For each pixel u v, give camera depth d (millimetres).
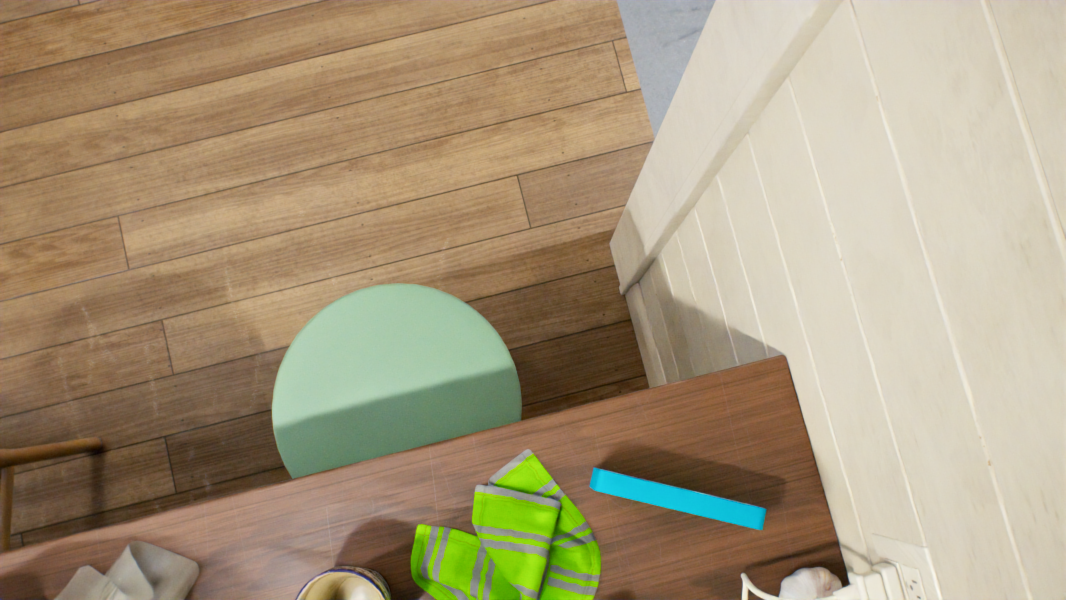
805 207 804
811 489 945
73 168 1921
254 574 933
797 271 865
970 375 591
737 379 957
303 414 1230
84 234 1905
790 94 774
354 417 1232
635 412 953
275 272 1898
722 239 1097
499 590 909
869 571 803
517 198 1918
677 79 1949
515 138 1932
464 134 1933
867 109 641
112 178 1919
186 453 1856
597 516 941
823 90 706
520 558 909
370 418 1232
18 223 1907
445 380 1237
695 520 941
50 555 934
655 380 1779
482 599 901
